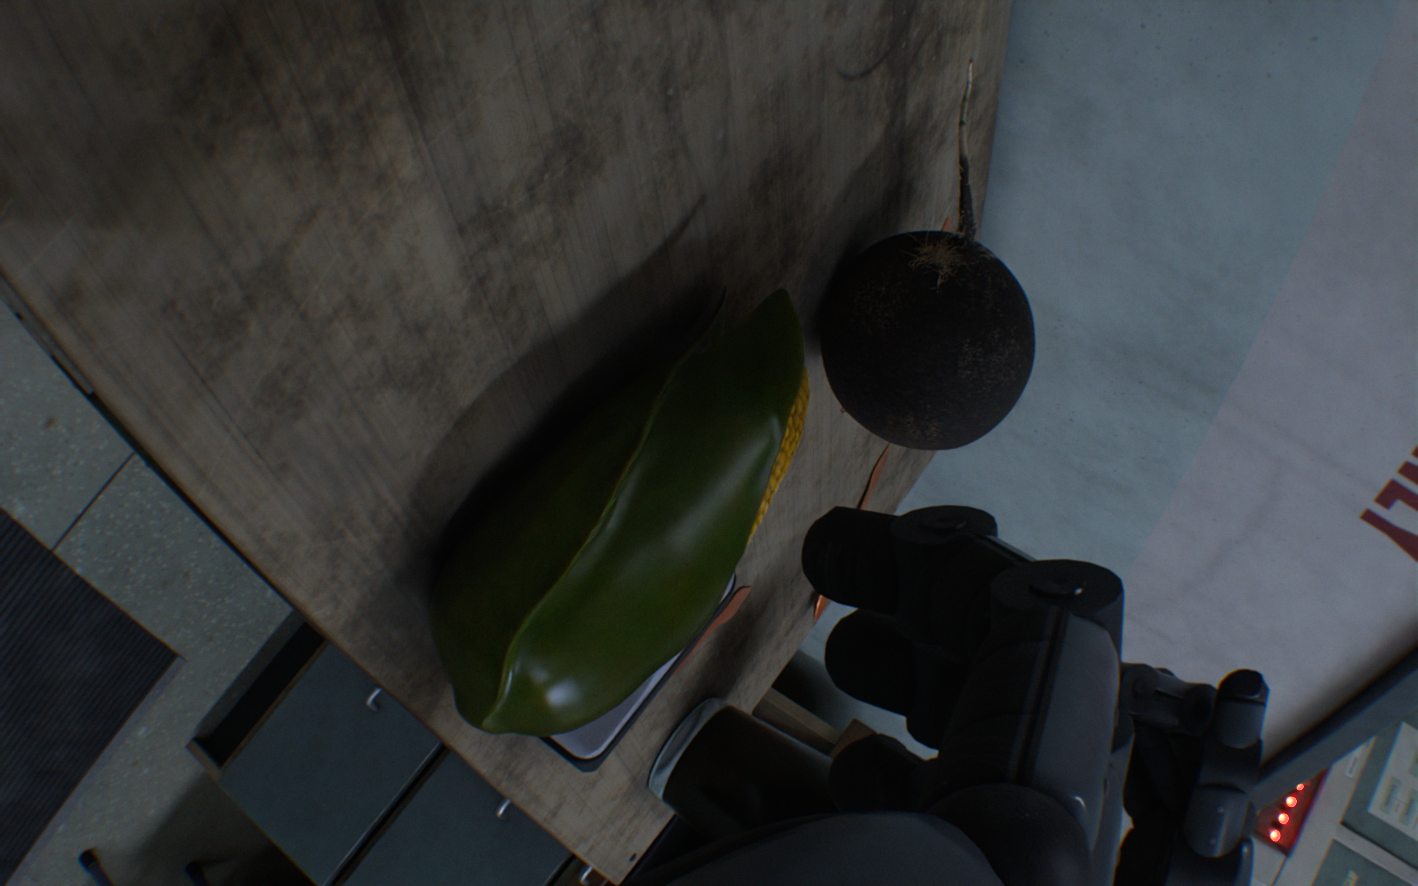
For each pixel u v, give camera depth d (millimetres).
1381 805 1688
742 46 278
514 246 241
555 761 425
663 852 1348
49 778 1116
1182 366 555
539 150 231
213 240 166
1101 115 464
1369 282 423
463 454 266
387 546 256
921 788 162
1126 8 408
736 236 333
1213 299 503
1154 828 339
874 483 634
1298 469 547
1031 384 658
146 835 1343
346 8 164
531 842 1250
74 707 1118
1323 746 697
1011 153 522
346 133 180
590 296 280
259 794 1293
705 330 312
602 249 273
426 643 294
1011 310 384
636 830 587
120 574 1113
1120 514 699
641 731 501
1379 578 559
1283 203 428
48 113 125
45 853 1153
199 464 188
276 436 204
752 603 549
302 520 223
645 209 281
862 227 420
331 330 203
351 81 175
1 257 129
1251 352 510
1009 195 546
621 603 257
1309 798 1660
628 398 285
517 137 222
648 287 303
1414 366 436
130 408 166
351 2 164
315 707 1355
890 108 384
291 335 194
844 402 411
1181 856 288
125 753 1239
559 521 259
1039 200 534
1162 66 419
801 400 309
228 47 148
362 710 1350
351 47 170
